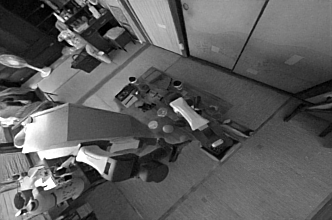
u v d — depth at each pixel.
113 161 0.296
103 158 0.320
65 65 2.687
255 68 1.249
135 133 1.628
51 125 0.913
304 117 1.199
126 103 0.972
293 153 1.124
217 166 1.244
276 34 0.832
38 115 1.001
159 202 1.266
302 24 0.702
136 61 2.127
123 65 2.179
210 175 1.232
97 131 1.090
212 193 1.175
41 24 2.305
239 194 1.120
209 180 1.220
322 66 0.852
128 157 0.310
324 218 0.936
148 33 1.879
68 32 2.440
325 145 1.079
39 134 0.912
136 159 0.327
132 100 0.979
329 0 0.564
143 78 1.027
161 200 1.267
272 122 1.255
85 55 2.113
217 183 1.193
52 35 2.515
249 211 1.061
